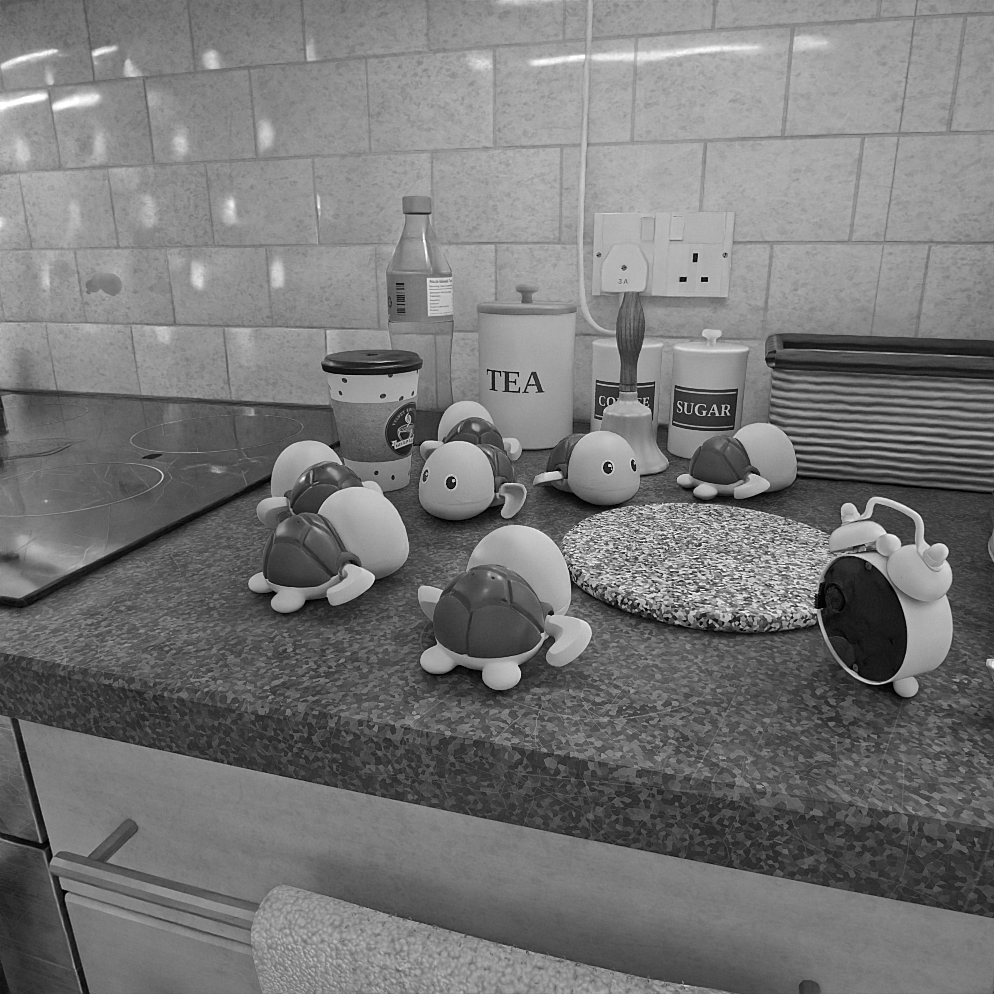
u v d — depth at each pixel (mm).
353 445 611
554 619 361
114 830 419
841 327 772
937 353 716
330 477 523
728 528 514
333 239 896
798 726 315
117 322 1019
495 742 306
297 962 335
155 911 431
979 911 264
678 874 320
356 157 858
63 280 1022
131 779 401
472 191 834
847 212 738
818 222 748
